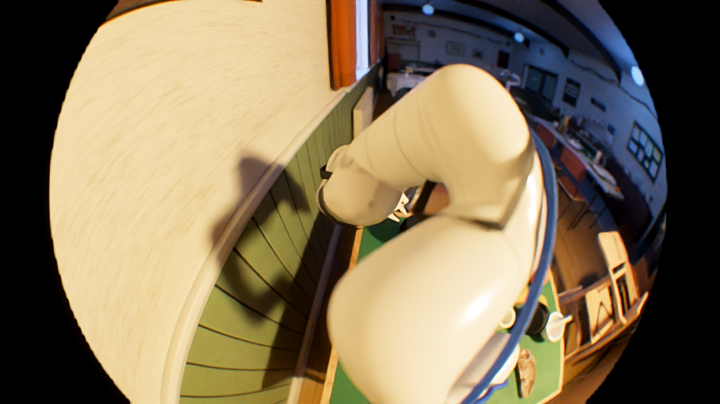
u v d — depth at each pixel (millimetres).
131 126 110
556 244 1191
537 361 218
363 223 205
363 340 55
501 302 57
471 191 99
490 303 56
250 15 255
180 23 112
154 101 138
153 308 134
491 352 131
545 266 63
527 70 4226
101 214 72
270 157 499
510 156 77
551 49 2447
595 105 1548
